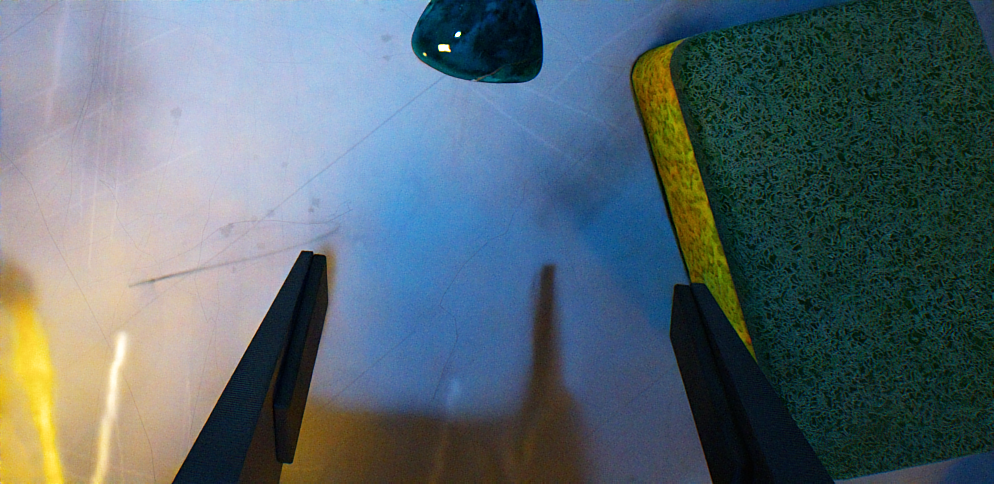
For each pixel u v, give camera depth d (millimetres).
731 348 113
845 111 203
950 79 203
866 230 199
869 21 206
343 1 249
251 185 242
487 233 235
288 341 123
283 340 120
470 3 239
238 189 242
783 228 200
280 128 244
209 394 234
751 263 199
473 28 237
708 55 208
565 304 231
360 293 235
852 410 193
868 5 207
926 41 205
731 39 208
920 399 192
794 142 203
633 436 225
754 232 200
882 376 194
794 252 199
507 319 231
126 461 232
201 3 251
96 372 237
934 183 199
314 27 248
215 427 104
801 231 200
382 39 246
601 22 243
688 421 224
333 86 245
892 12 206
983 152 200
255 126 244
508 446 226
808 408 193
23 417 236
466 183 238
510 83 240
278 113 245
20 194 246
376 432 229
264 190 241
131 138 246
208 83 247
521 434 227
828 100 204
